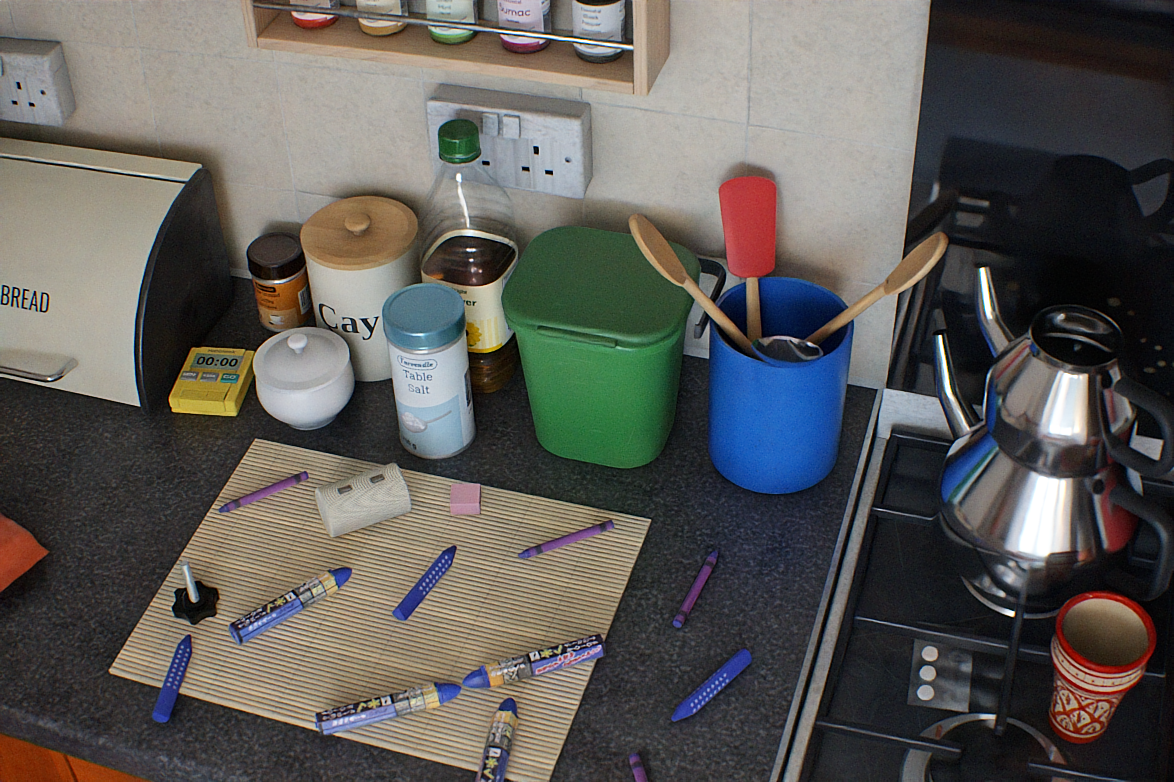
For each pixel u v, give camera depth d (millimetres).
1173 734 1231
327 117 1548
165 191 1556
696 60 1386
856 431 1520
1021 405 1231
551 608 1364
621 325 1365
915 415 1482
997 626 1359
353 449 1519
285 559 1412
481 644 1337
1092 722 1239
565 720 1278
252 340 1641
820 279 1504
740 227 1420
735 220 1419
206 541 1430
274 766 1255
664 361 1402
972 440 1325
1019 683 1313
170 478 1496
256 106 1564
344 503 1404
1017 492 1273
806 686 1327
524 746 1260
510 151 1468
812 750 1232
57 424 1556
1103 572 1294
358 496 1408
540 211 1549
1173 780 1193
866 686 1318
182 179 1564
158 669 1322
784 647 1332
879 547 1431
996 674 1321
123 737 1276
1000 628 1358
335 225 1539
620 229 1535
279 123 1570
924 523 1404
